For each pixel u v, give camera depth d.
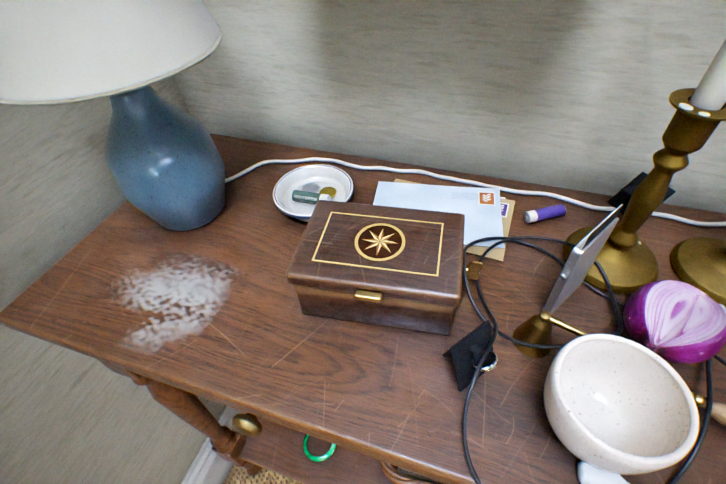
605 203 0.486
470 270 0.382
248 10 0.497
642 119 0.442
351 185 0.494
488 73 0.459
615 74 0.418
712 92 0.276
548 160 0.514
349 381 0.343
